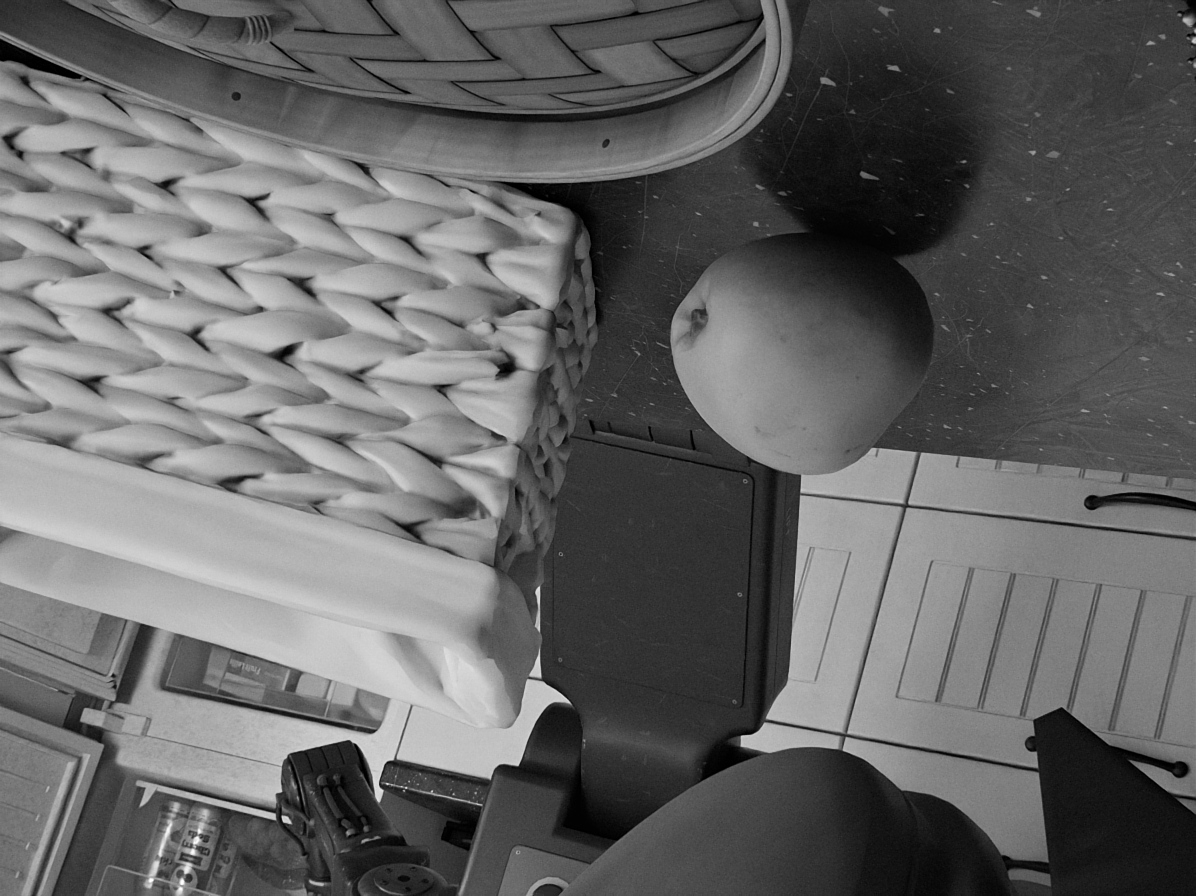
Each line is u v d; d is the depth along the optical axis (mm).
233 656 3298
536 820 2108
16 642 3118
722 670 2010
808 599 2657
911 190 633
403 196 709
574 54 493
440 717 2875
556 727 2150
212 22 472
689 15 478
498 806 2121
